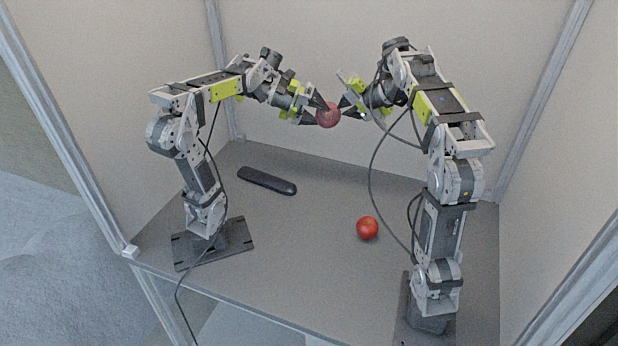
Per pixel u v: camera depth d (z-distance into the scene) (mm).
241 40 1127
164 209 1098
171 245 991
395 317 823
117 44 823
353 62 1030
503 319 790
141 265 952
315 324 812
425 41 922
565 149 677
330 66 1065
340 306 845
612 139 512
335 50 1029
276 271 922
